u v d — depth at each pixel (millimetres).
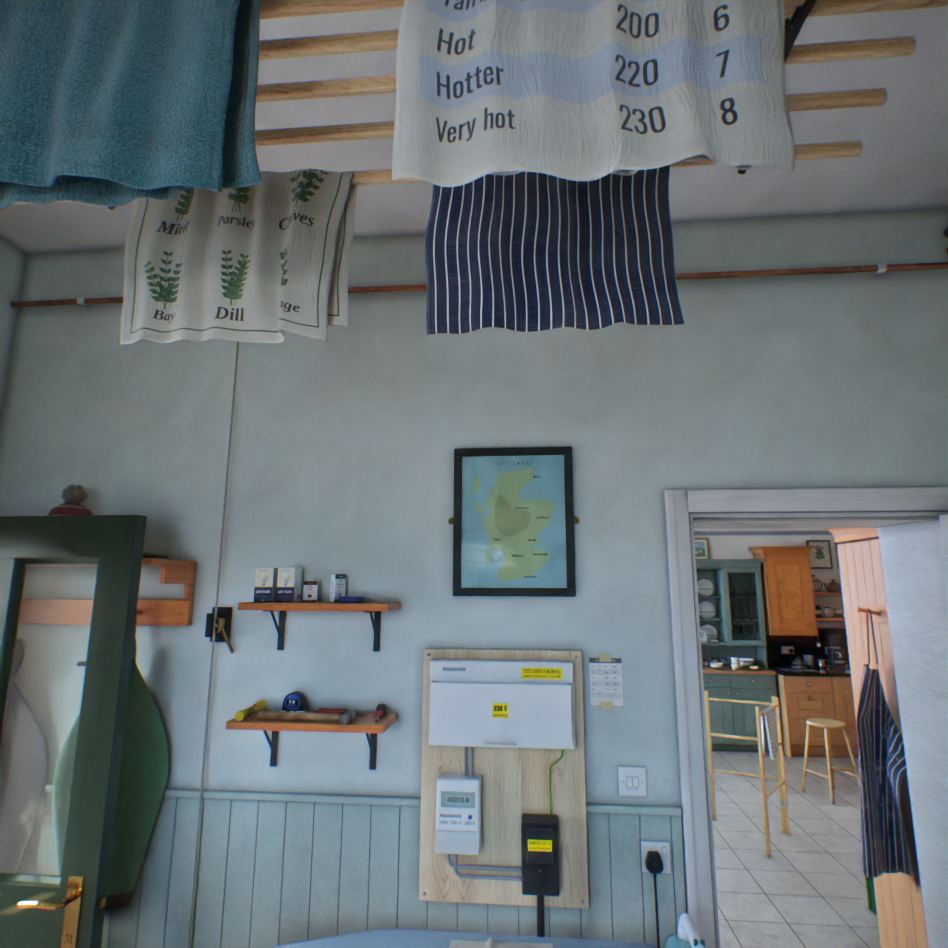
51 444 2350
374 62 1597
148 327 1101
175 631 2166
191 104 702
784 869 4090
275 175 1144
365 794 2004
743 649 7602
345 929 1922
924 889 2175
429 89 673
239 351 2351
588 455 2149
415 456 2206
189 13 733
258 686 2103
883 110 1752
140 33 728
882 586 2694
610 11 666
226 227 1123
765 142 633
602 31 669
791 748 6854
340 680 2081
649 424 2149
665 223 1056
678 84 647
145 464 2298
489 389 2228
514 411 2204
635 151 646
